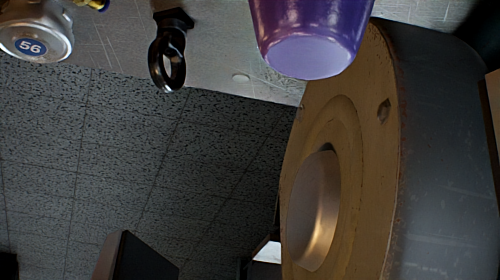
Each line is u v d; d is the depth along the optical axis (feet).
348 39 0.770
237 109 8.126
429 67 1.184
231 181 9.849
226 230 11.524
